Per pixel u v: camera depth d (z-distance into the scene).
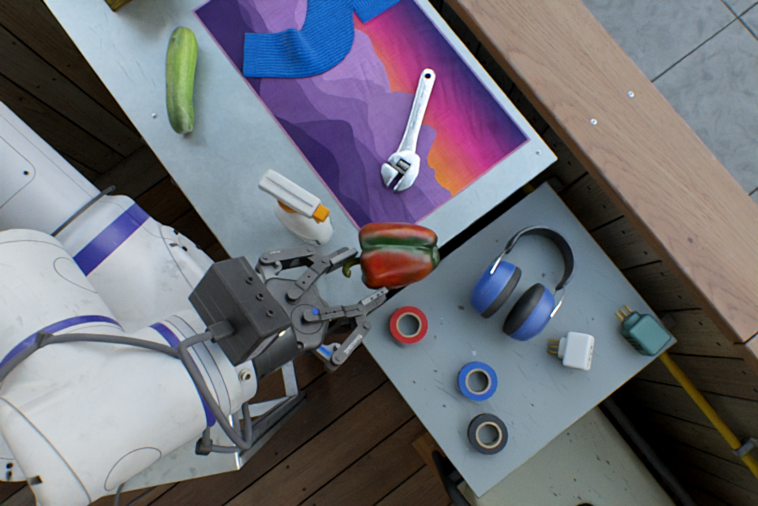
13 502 1.736
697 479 1.457
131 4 0.898
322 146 0.865
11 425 0.358
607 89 0.856
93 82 1.468
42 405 0.370
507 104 0.875
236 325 0.390
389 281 0.573
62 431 0.365
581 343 0.856
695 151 0.843
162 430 0.404
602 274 0.919
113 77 0.882
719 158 1.874
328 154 0.864
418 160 0.847
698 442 1.277
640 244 0.917
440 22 0.893
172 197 1.862
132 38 0.891
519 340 0.859
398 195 0.855
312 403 1.773
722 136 1.884
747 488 1.201
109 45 0.889
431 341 0.906
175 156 0.865
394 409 1.770
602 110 0.852
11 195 0.624
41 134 1.508
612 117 0.850
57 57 1.320
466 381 0.878
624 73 0.859
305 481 1.742
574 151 0.866
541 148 0.865
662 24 1.937
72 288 0.446
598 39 0.867
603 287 0.916
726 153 1.876
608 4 1.947
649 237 0.839
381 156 0.863
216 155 0.865
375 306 0.566
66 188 0.655
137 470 0.407
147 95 0.878
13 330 0.406
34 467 0.352
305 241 0.826
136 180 1.869
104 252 0.648
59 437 0.363
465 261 0.922
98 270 0.647
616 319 0.909
